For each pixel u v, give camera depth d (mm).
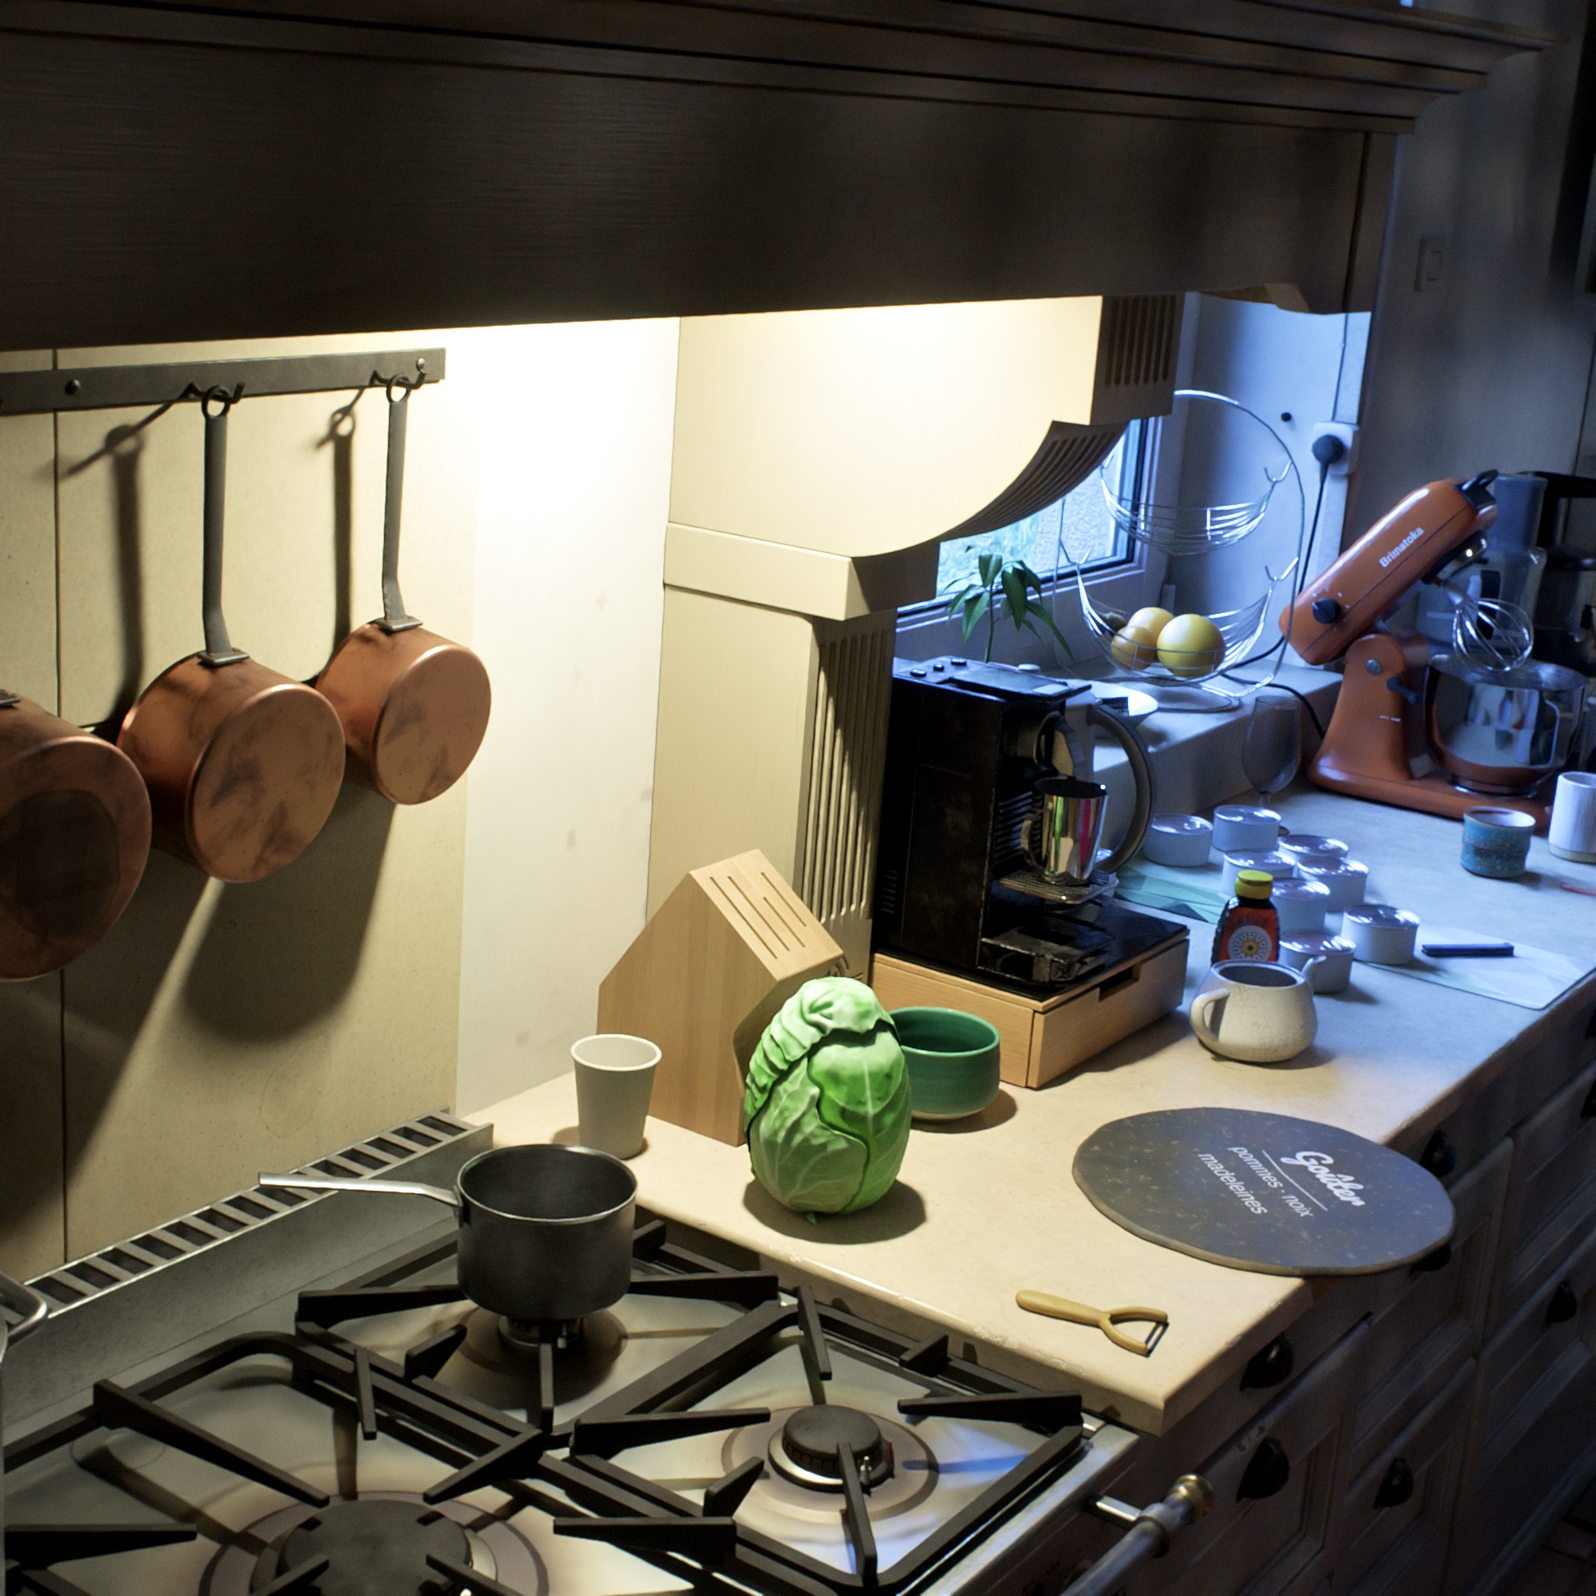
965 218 1474
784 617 2231
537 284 1173
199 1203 1949
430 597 2017
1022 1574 1706
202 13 959
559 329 2106
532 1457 1707
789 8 1209
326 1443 1760
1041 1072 2372
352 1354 1833
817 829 2311
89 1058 1821
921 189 1428
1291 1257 2047
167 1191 1917
